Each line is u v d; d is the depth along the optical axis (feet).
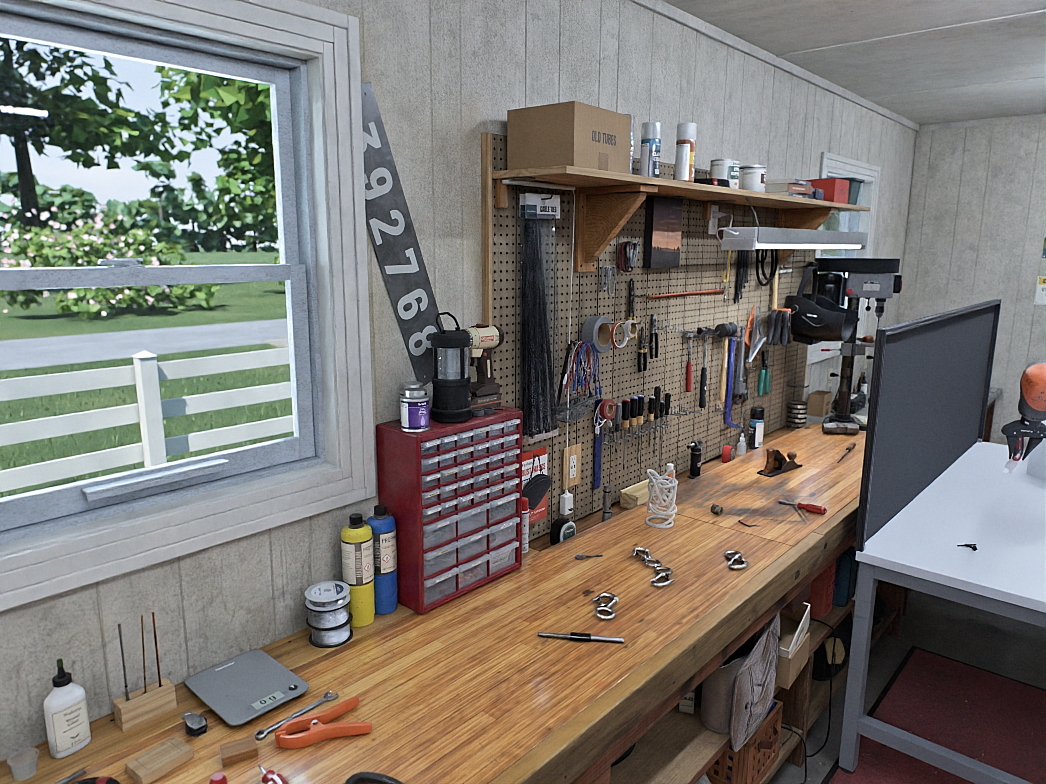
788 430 12.382
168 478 4.865
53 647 4.363
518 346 7.041
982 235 15.835
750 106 10.186
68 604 4.394
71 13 4.144
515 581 6.507
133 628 4.706
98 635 4.548
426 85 5.898
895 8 8.362
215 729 4.501
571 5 7.090
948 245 16.289
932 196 16.362
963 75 11.589
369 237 5.690
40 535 4.353
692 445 9.649
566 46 7.115
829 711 8.795
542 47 6.861
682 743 6.614
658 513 7.727
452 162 6.214
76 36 4.311
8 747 4.253
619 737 4.859
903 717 9.365
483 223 6.544
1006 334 15.799
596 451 8.231
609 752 4.897
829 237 9.840
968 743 8.881
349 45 5.261
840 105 12.721
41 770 4.143
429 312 6.223
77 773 4.091
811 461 10.203
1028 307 15.468
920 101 13.668
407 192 5.897
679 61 8.668
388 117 5.663
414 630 5.671
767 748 7.386
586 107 6.075
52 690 4.225
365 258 5.605
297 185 5.477
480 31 6.255
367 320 5.696
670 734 6.735
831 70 11.311
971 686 10.036
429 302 6.208
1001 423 16.095
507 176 6.334
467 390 6.005
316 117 5.274
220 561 5.099
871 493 8.049
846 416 12.429
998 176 15.493
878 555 7.787
